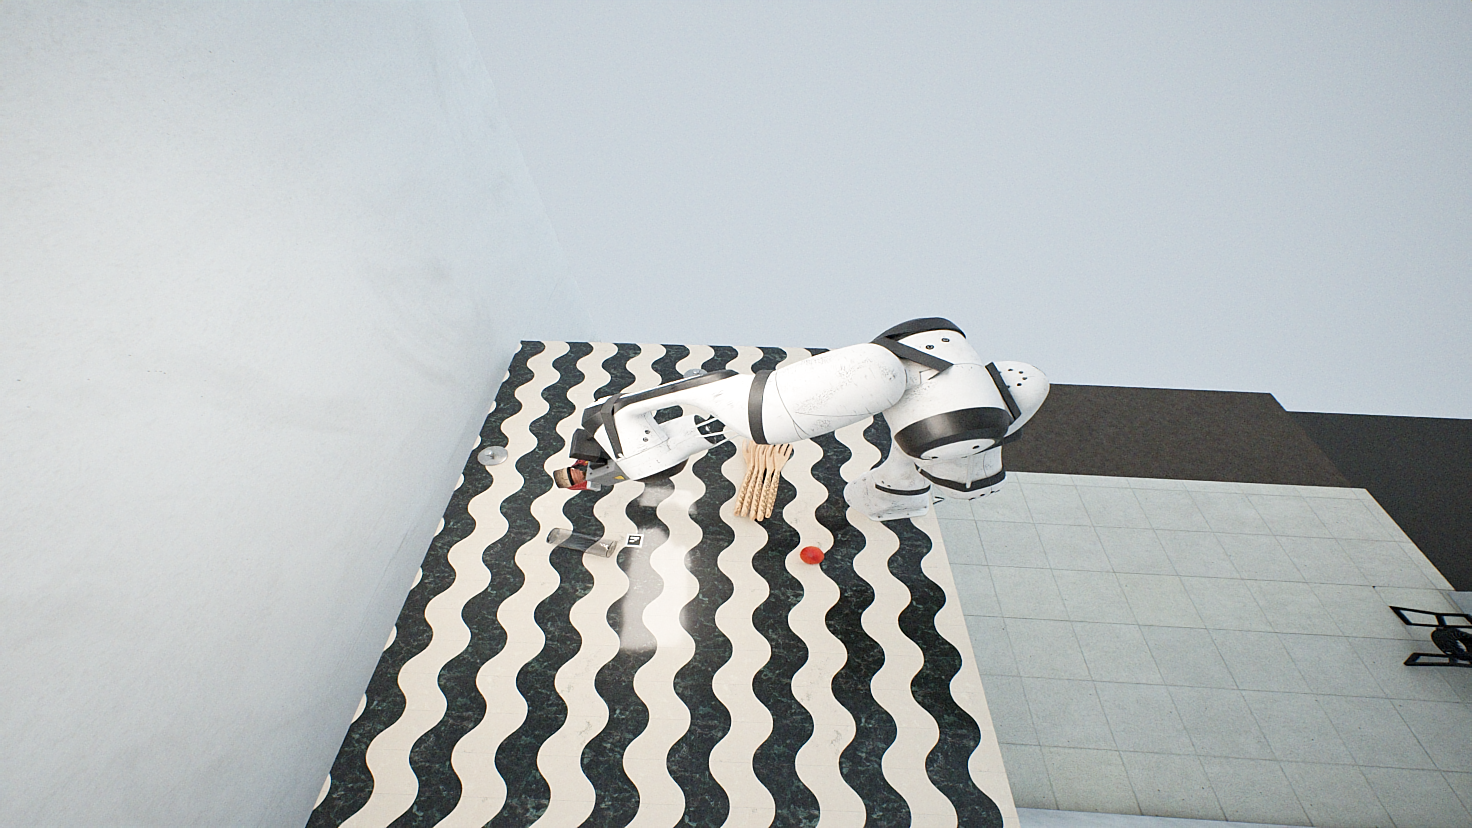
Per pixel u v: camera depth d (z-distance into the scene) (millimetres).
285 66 612
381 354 825
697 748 714
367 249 773
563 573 879
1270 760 1415
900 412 391
